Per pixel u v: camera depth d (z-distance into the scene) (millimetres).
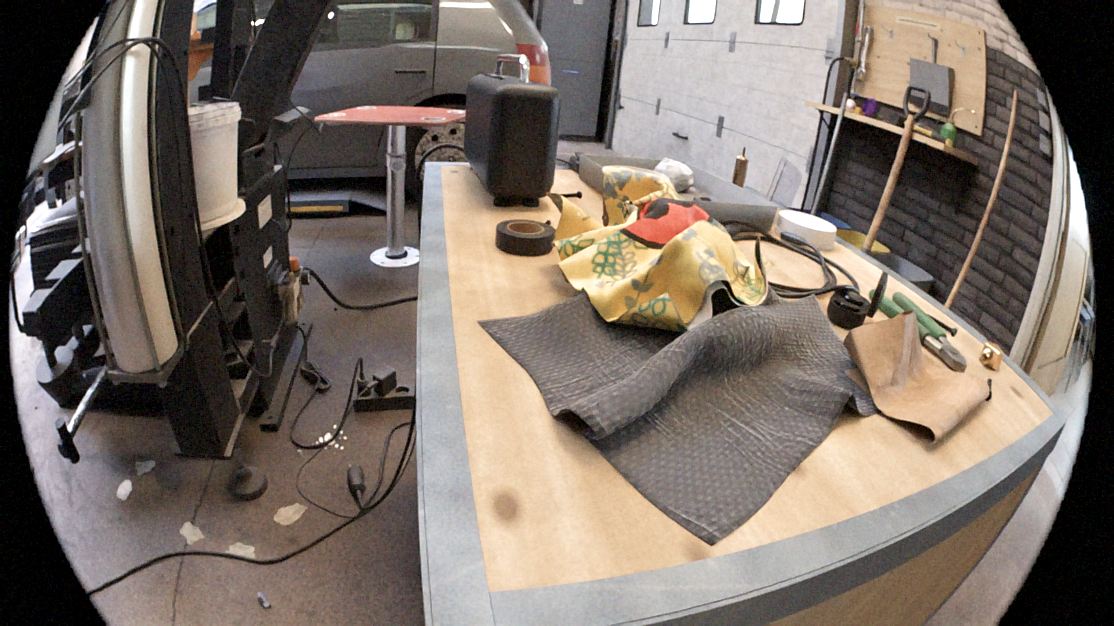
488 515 223
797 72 2468
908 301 479
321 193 2747
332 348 1585
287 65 1005
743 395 323
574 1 4988
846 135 2248
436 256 480
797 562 204
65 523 676
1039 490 1077
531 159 610
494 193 624
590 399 270
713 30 3270
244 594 775
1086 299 1989
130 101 467
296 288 1323
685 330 354
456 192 689
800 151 2541
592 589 191
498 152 598
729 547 214
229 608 734
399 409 1362
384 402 1338
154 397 1137
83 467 884
